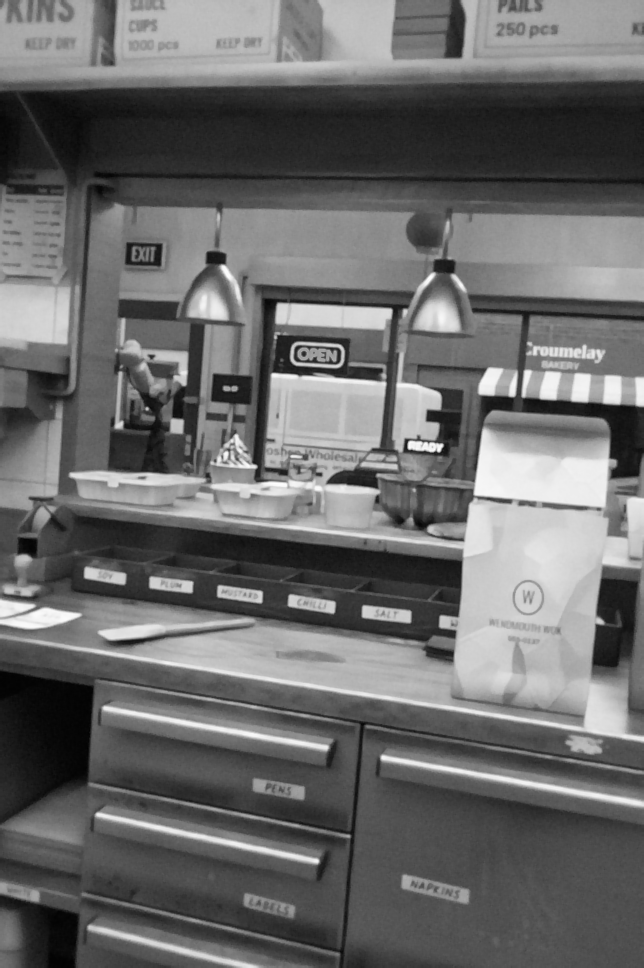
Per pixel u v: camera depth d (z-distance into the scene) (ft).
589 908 3.957
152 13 5.829
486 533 4.134
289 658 4.662
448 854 4.110
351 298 21.369
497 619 4.125
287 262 21.301
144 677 4.456
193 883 4.443
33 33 6.030
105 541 6.986
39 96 6.401
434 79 5.322
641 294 19.308
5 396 6.291
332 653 4.834
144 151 6.808
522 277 19.929
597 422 4.430
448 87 5.697
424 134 6.263
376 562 6.439
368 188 6.464
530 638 4.096
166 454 12.417
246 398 14.512
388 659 4.806
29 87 6.002
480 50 5.274
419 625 5.290
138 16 5.857
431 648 4.931
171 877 4.473
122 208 7.377
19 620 4.976
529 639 4.094
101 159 6.895
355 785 4.223
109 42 6.164
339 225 21.521
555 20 5.164
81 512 6.456
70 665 4.560
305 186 6.583
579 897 3.965
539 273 19.832
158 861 4.488
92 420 7.254
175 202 7.020
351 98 6.030
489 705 4.138
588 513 4.377
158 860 4.488
